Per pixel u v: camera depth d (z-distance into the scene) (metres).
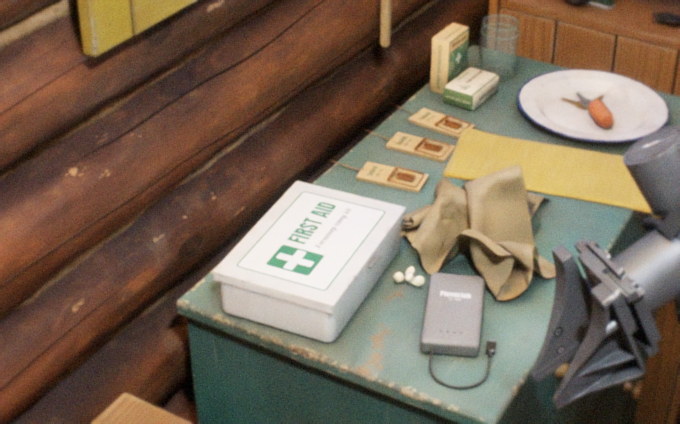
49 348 1.278
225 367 1.440
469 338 1.312
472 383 1.277
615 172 1.668
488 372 1.288
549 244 1.513
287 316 1.339
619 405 2.008
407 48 1.946
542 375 0.939
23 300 1.270
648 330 0.880
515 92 1.895
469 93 1.824
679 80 1.956
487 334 1.352
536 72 1.962
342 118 1.774
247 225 1.681
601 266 0.867
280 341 1.343
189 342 1.458
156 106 1.371
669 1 2.078
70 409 1.370
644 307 0.864
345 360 1.312
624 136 1.730
